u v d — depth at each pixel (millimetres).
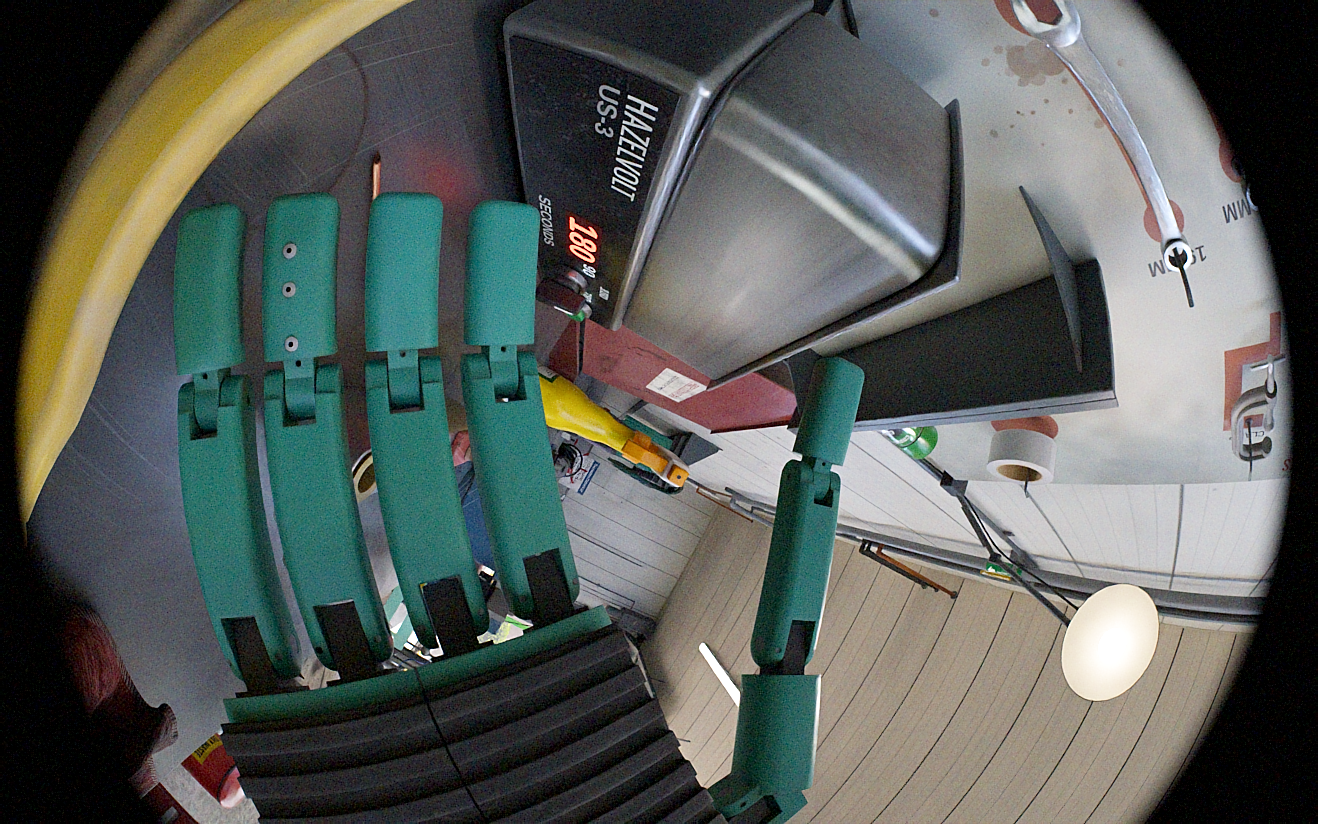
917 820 960
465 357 68
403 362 59
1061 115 94
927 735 1373
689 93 89
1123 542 414
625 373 1146
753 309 199
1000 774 781
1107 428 266
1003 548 982
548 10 78
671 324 273
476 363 68
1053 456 341
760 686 72
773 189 116
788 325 195
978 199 209
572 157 138
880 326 445
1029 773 633
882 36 139
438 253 58
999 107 129
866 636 2351
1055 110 95
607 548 5979
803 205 116
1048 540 697
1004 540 844
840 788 1572
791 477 96
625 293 253
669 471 363
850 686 2168
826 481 94
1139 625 160
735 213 138
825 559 86
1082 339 165
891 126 107
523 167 161
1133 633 167
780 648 77
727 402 1000
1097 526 467
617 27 82
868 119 104
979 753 993
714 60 87
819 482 94
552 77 97
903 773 1304
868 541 2006
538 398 74
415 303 56
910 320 398
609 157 130
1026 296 236
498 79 115
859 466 1101
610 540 6000
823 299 159
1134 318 151
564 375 1371
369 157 87
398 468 55
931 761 1214
